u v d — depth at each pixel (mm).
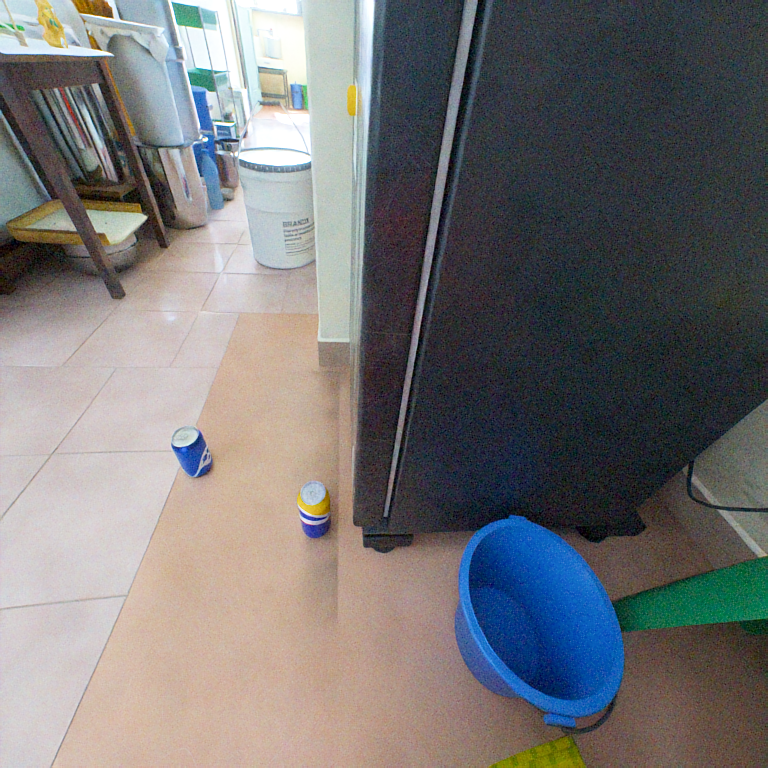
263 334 1231
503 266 304
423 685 578
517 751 536
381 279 304
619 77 226
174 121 1606
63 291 1329
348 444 917
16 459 820
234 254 1669
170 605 632
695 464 796
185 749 514
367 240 283
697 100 239
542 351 373
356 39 455
